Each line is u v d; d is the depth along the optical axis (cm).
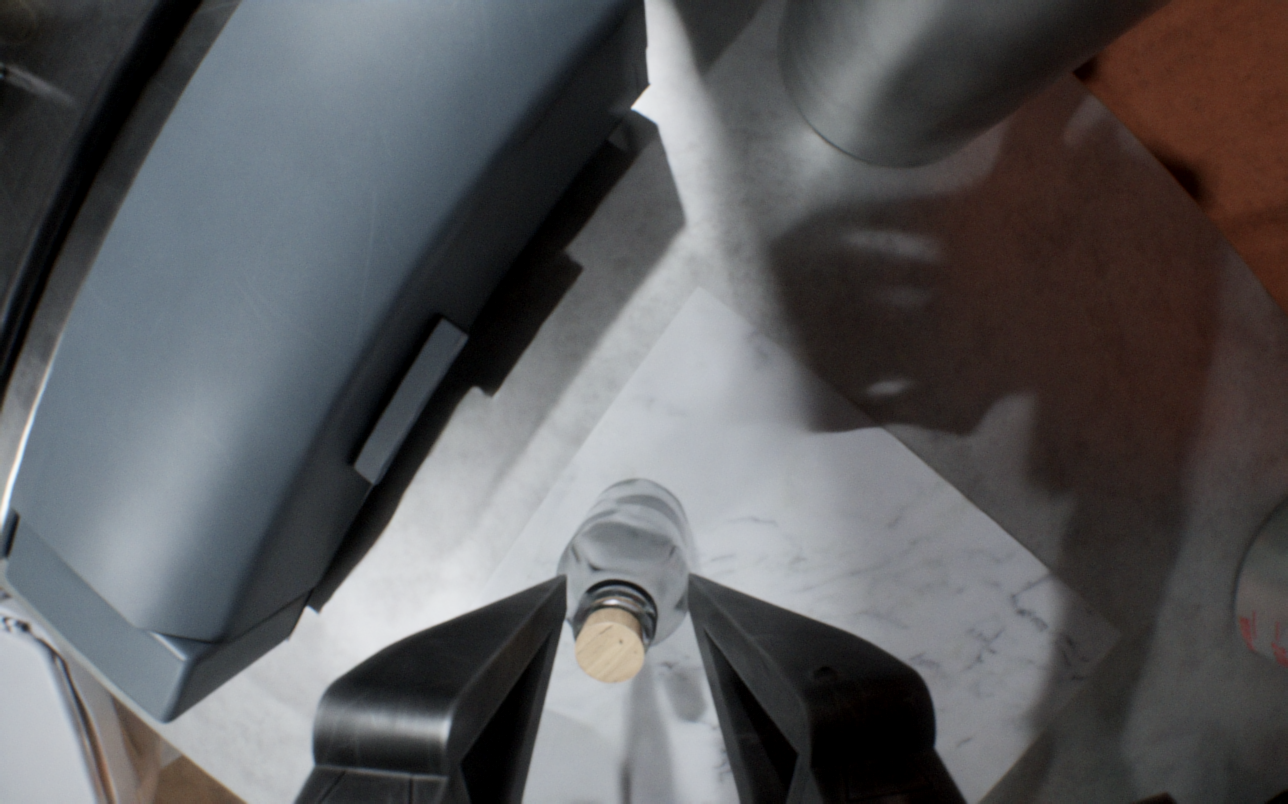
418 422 20.5
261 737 22.3
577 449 20.7
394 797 5.5
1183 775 23.2
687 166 19.5
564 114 13.8
